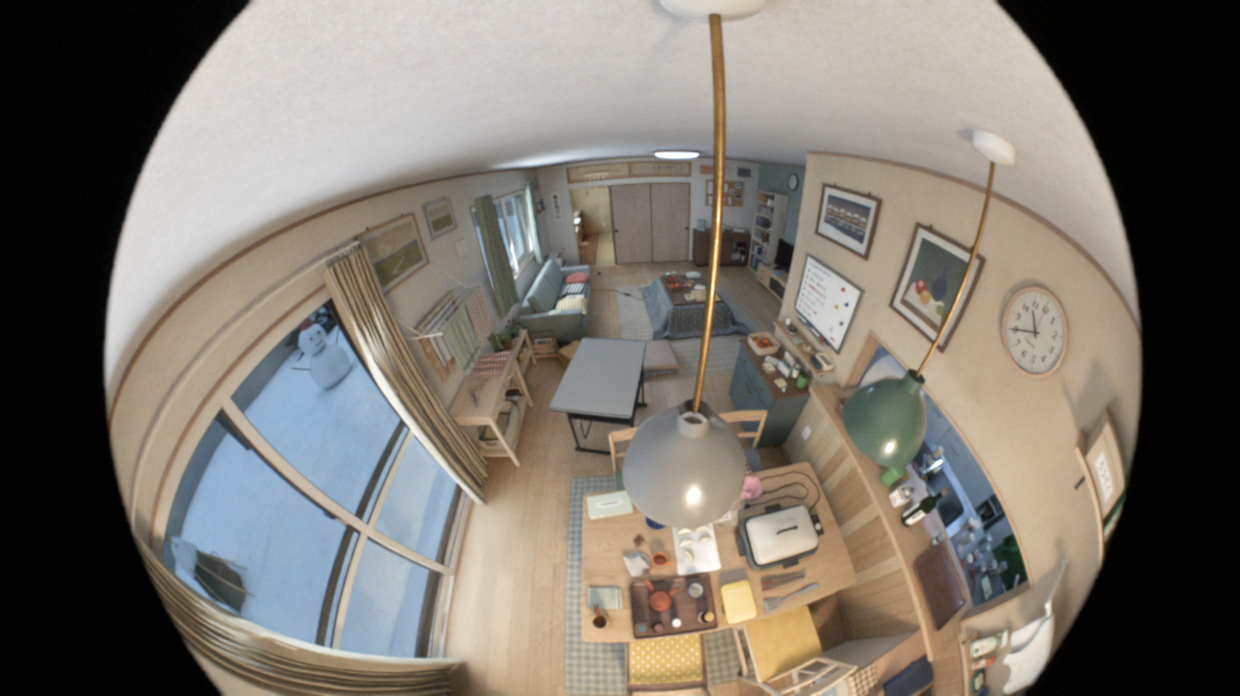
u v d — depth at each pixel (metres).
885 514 0.848
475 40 0.166
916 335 0.886
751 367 2.201
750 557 1.049
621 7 0.151
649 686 0.805
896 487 0.927
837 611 1.145
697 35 0.212
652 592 1.025
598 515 1.315
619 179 4.987
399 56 0.131
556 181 4.926
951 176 0.469
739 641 1.067
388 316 1.258
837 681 0.464
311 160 0.248
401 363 1.369
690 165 4.806
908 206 0.768
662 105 0.656
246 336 0.443
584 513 1.371
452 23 0.116
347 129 0.234
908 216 0.788
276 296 0.586
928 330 0.803
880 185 0.895
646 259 6.201
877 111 0.302
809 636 0.819
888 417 0.479
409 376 1.434
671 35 0.219
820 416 1.741
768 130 0.922
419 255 1.643
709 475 0.438
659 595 0.959
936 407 1.851
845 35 0.112
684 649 0.945
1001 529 0.714
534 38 0.200
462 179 2.140
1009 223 0.277
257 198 0.195
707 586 1.018
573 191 8.059
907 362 0.956
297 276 0.645
